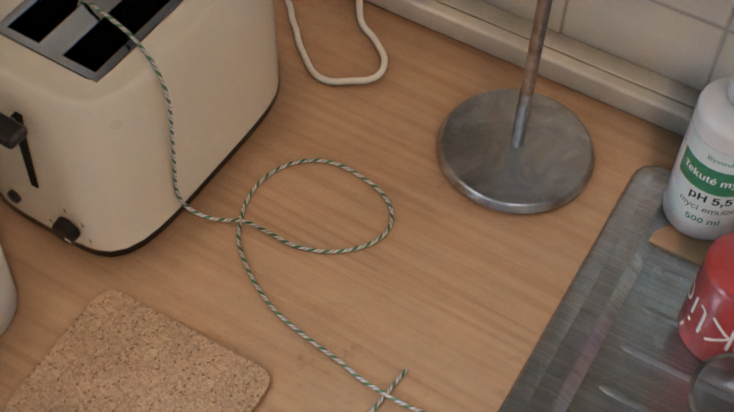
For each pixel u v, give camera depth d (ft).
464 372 3.362
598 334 3.447
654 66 3.909
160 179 3.421
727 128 3.267
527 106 3.628
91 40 3.246
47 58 3.162
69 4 3.412
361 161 3.788
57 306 3.448
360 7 4.068
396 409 3.289
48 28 3.377
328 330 3.428
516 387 3.326
